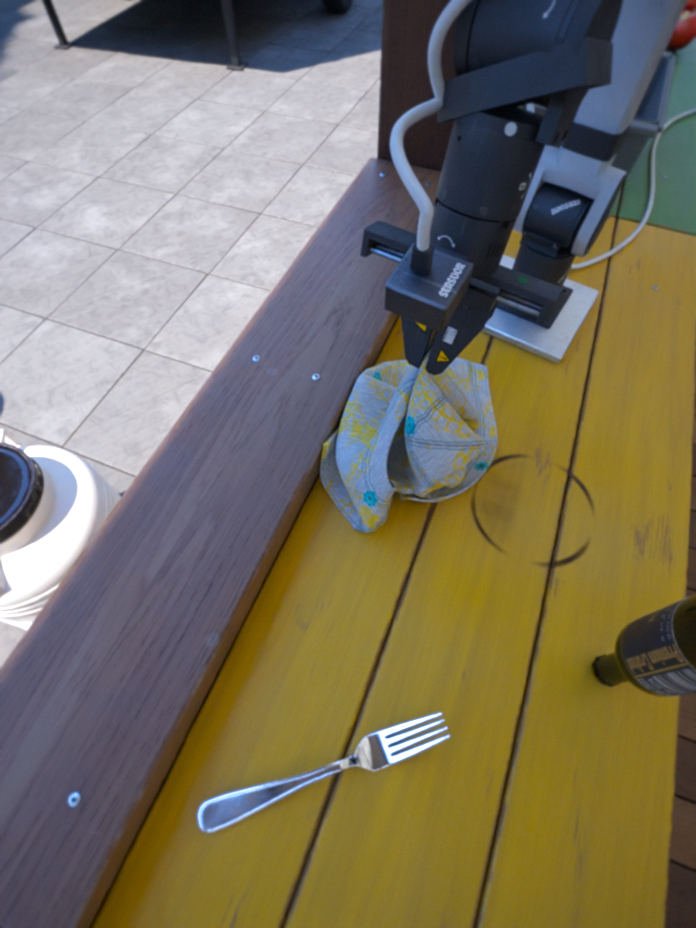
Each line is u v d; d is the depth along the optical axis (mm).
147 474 465
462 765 382
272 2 4034
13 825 321
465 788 374
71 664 376
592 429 551
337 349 549
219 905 337
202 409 505
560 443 541
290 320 574
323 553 475
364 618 443
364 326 568
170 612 397
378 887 343
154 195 2486
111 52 3499
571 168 490
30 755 343
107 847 316
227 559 420
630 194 802
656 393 578
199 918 334
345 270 621
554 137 264
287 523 454
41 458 1152
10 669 373
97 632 388
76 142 2788
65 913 297
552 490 511
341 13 3826
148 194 2491
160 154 2703
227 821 360
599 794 371
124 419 1735
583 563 469
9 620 1132
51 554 1041
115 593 405
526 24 231
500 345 620
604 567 467
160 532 434
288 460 473
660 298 667
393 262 629
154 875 346
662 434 547
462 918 333
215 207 2425
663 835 357
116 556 422
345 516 493
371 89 3123
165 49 3509
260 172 2593
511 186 287
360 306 586
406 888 342
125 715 357
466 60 260
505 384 586
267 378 527
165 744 348
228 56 3427
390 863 350
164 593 405
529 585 458
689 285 681
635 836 357
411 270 292
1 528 958
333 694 410
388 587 458
